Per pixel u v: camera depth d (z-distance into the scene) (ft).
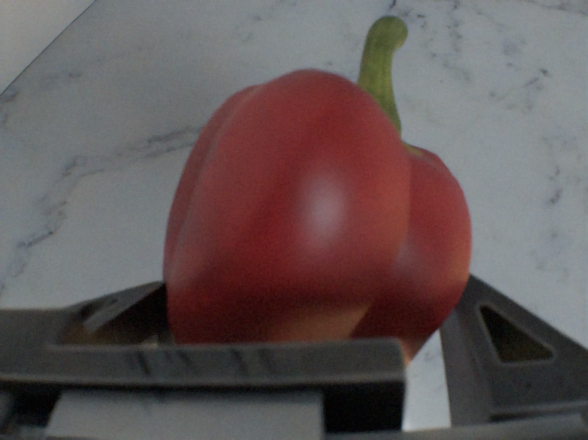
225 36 1.117
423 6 1.161
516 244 1.067
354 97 0.255
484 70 1.139
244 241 0.257
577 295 1.054
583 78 1.154
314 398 0.199
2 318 0.252
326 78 0.258
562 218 1.084
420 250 0.286
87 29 1.104
